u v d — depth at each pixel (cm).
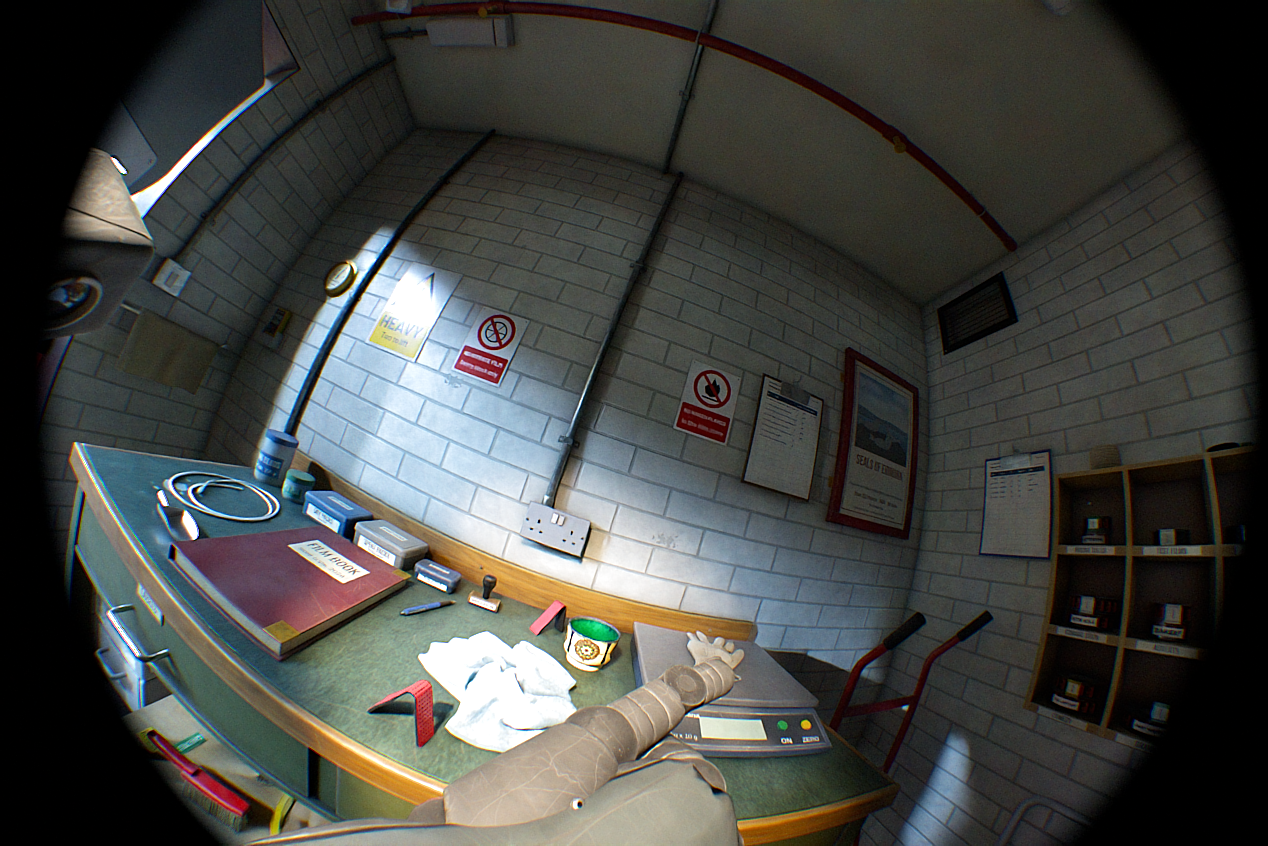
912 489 88.0
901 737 45.9
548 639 49.3
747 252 100.1
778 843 15.9
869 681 70.7
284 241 62.2
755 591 73.4
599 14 45.7
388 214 80.7
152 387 29.0
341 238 75.3
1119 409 30.8
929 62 36.7
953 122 46.5
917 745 46.3
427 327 74.4
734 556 74.9
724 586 72.6
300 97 40.6
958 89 38.2
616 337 83.5
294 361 63.6
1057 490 37.9
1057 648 28.2
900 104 50.7
